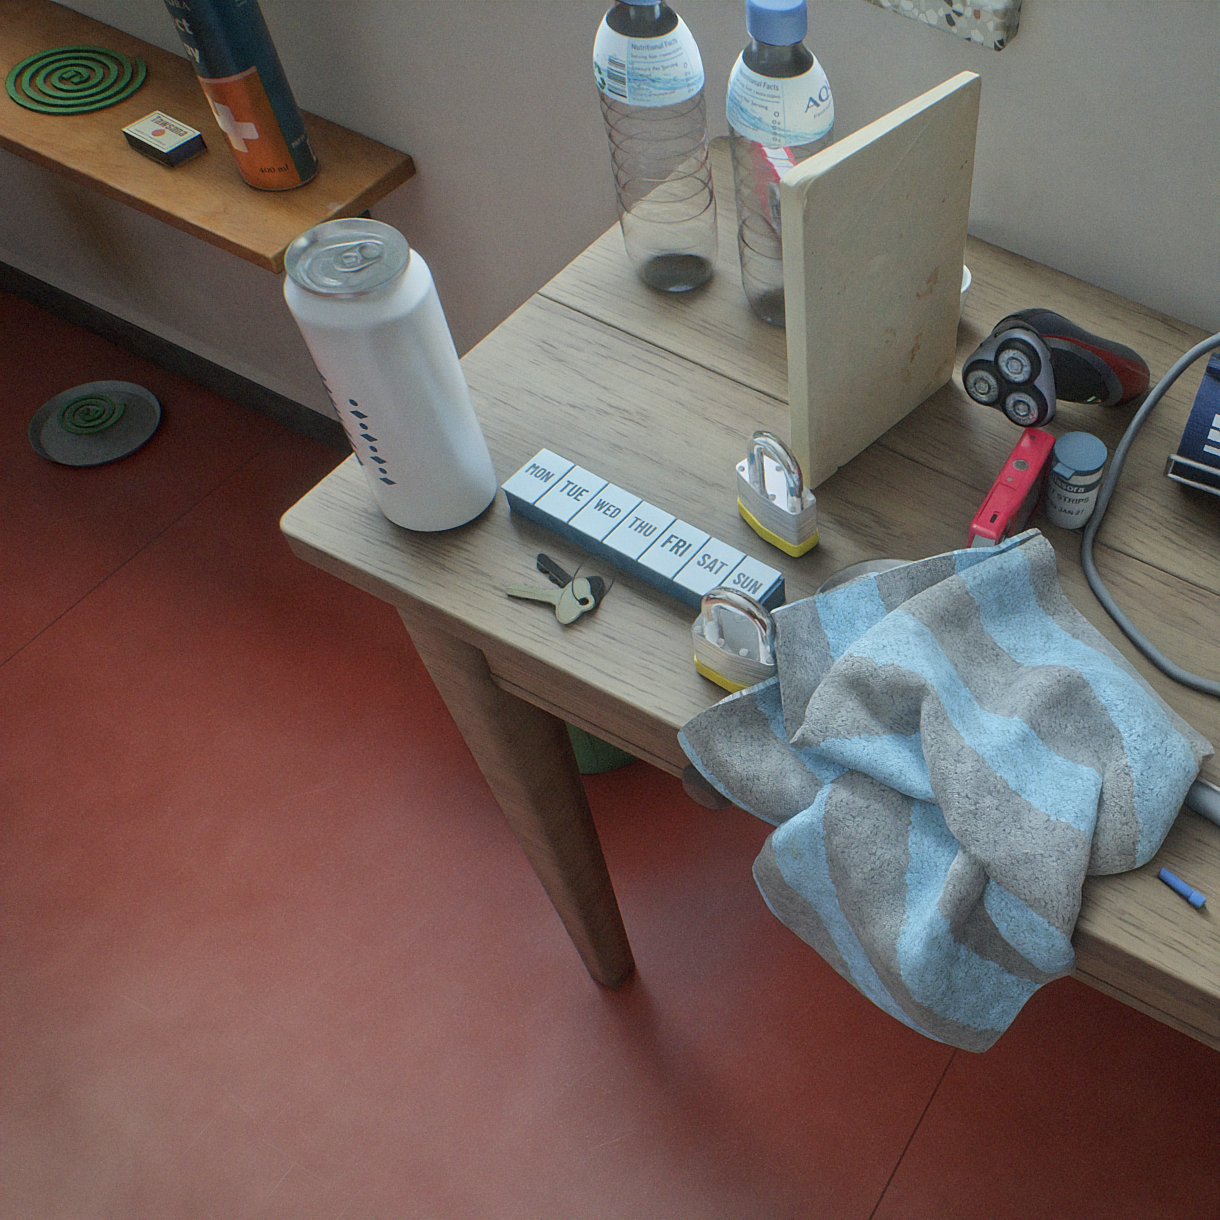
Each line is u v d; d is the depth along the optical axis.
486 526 0.715
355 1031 1.267
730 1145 1.248
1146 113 0.817
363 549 0.697
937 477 0.776
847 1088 1.292
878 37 0.863
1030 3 0.797
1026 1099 1.307
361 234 0.601
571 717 0.806
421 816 1.405
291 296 0.583
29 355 1.712
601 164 1.072
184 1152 1.188
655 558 0.688
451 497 0.686
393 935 1.326
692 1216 1.208
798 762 0.646
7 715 1.415
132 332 1.689
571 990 1.316
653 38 0.701
